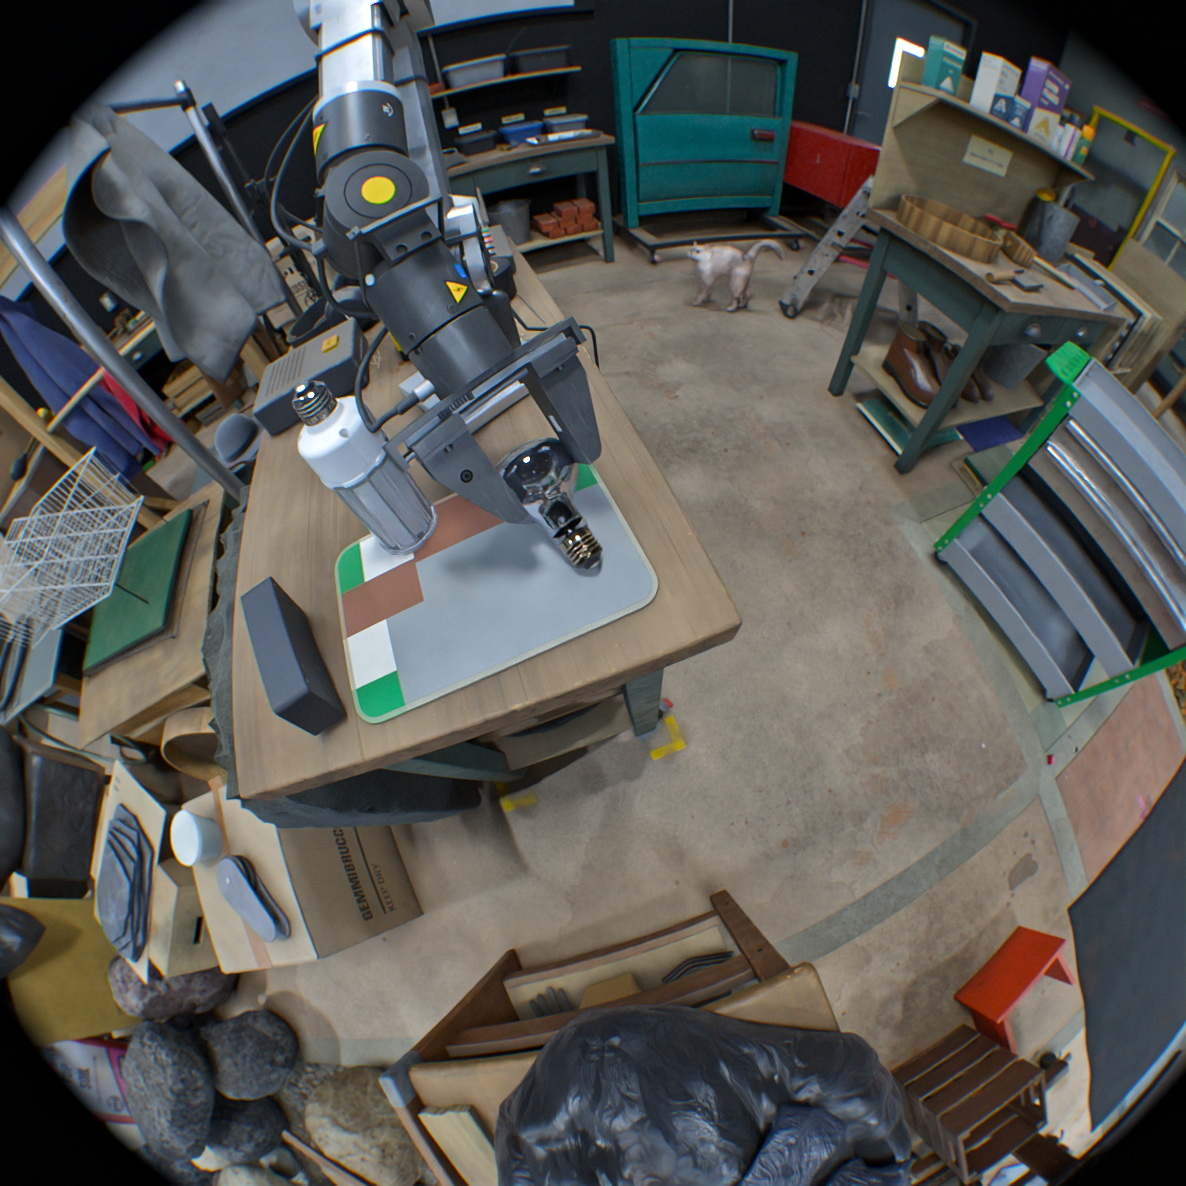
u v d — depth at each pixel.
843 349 1.392
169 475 1.819
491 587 0.337
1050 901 0.753
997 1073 0.407
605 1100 0.266
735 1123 0.216
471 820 1.032
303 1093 0.623
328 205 0.134
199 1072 0.365
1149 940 0.545
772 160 1.799
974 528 1.211
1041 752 0.956
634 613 0.324
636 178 1.839
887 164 0.731
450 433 0.237
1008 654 1.099
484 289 0.330
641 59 1.144
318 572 0.360
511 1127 0.255
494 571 0.342
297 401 0.212
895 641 1.155
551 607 0.326
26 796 0.447
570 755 1.094
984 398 1.272
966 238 0.705
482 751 0.759
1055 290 0.739
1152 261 0.746
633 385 1.645
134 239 0.279
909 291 1.409
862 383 1.622
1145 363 1.110
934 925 0.809
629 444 0.393
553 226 1.900
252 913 0.509
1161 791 0.783
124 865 0.541
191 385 1.741
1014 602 1.092
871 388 1.608
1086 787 0.875
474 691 0.307
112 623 0.720
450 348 0.212
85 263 0.220
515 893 0.950
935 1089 0.476
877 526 1.317
